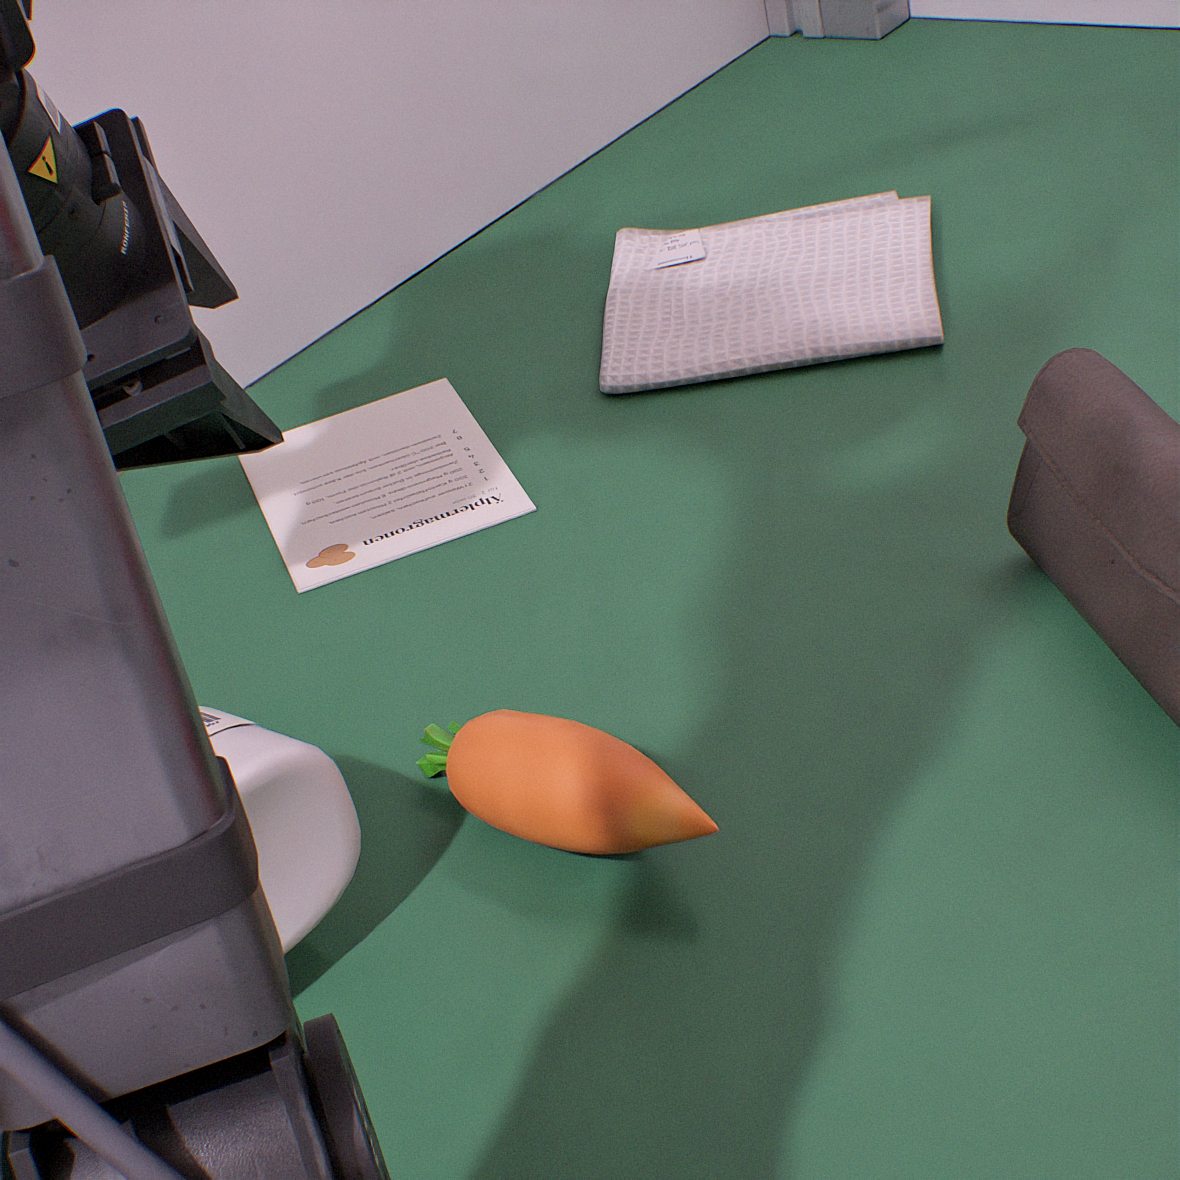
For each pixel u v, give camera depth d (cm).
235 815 41.6
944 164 113.1
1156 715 71.5
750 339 97.9
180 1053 41.1
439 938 69.4
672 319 101.6
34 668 40.1
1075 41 124.0
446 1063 64.6
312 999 68.2
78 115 96.7
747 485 89.5
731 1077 61.7
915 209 106.3
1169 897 64.2
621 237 109.3
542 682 80.5
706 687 78.1
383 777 77.5
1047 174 109.4
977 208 107.7
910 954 64.4
